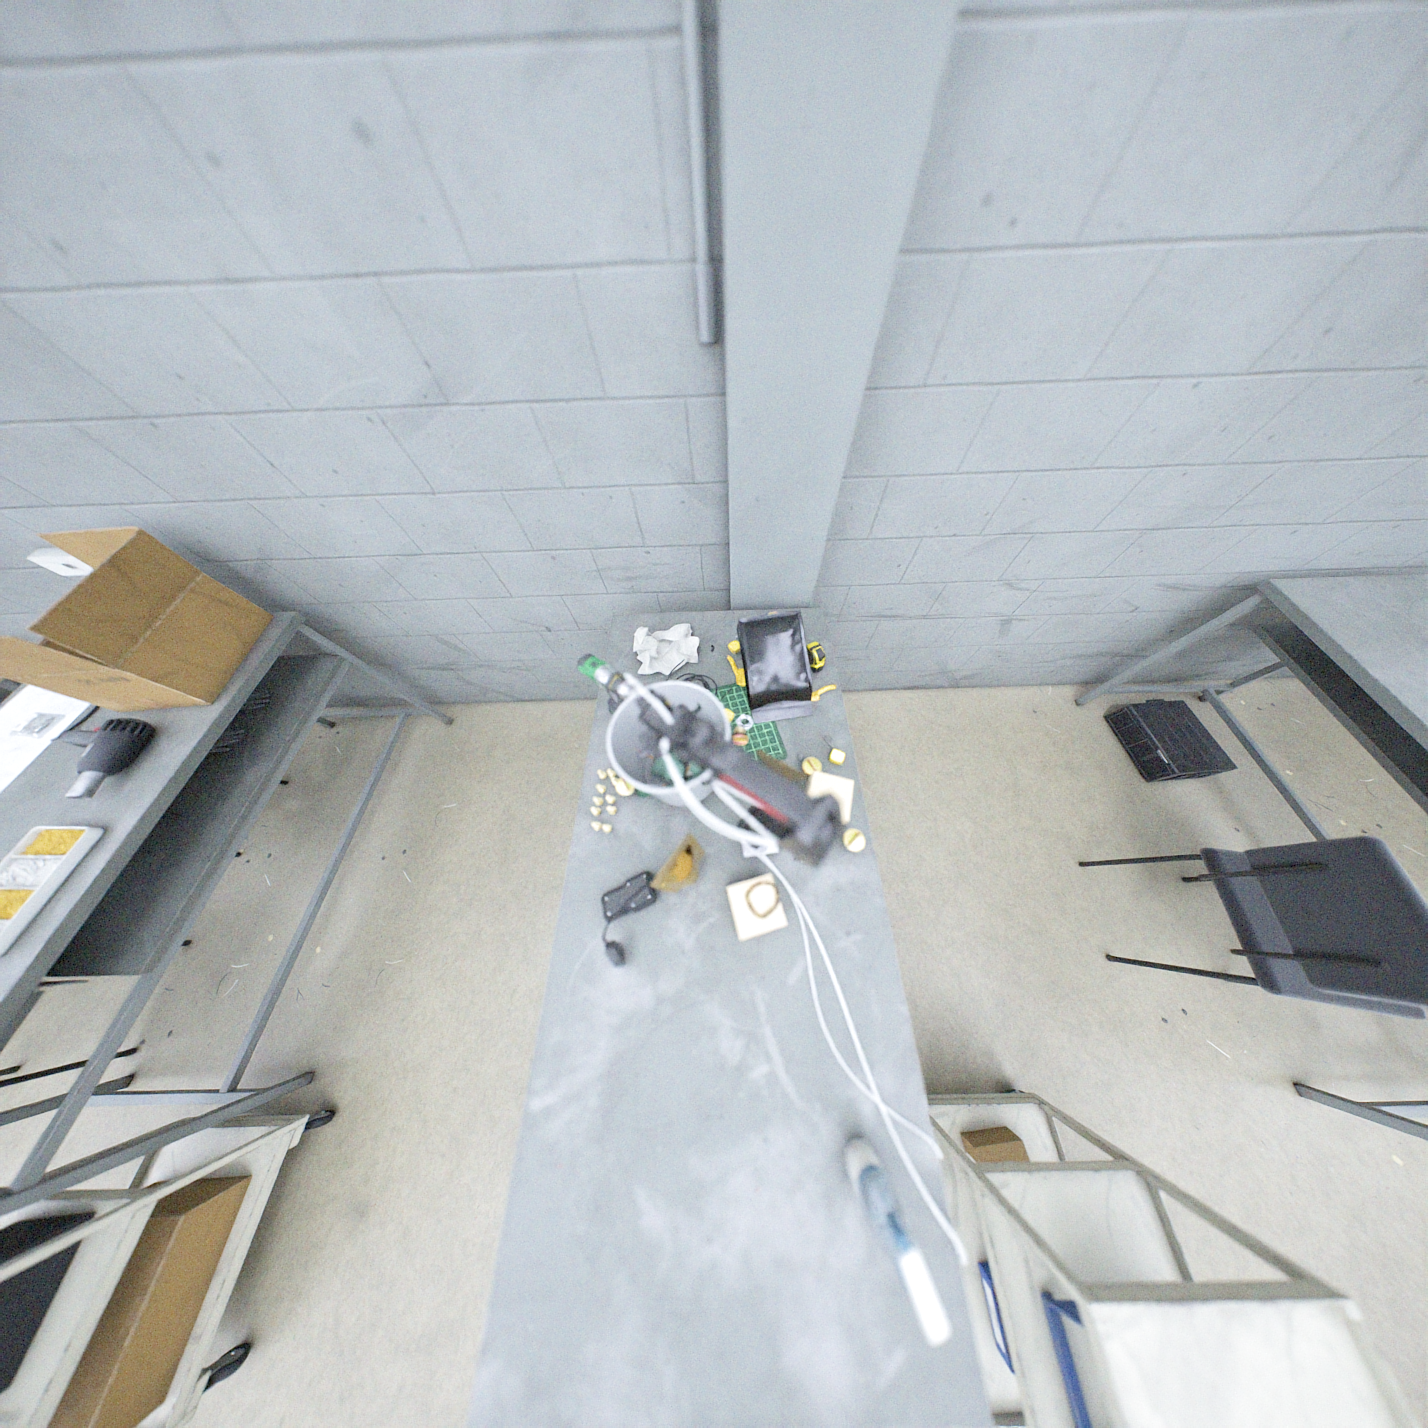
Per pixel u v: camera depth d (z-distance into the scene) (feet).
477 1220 3.799
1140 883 5.179
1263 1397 1.803
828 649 3.839
